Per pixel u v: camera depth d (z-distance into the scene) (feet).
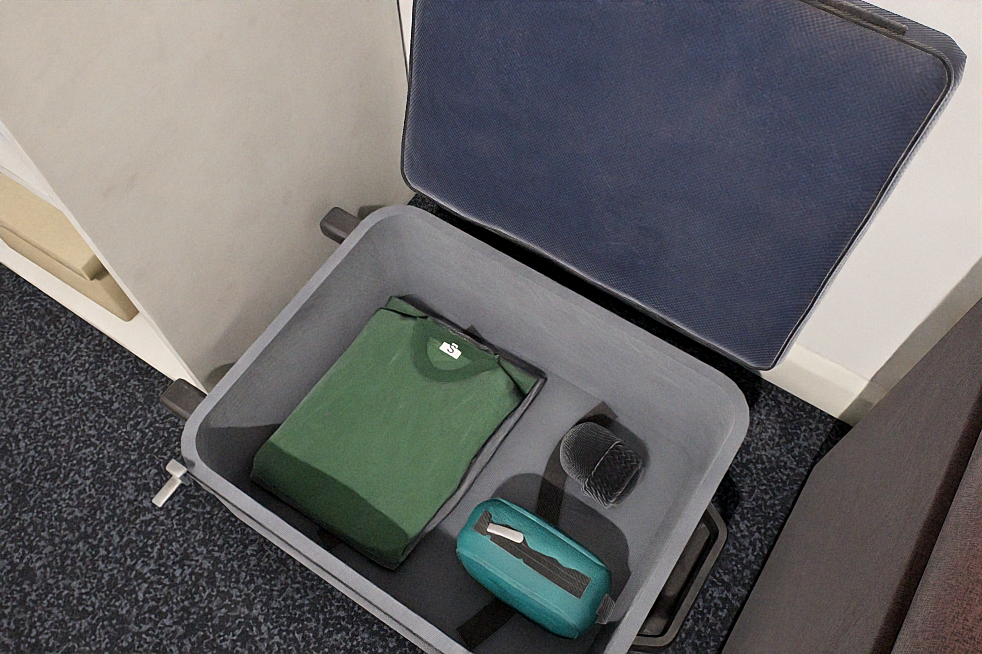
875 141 1.827
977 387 1.442
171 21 1.884
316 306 2.665
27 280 3.242
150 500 2.829
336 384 2.795
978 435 1.372
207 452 2.472
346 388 2.792
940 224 2.098
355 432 2.737
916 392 1.883
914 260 2.240
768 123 1.926
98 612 2.656
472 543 2.379
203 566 2.724
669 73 1.990
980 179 1.932
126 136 1.939
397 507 2.606
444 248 2.788
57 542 2.763
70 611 2.658
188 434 2.382
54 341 3.120
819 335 2.725
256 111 2.298
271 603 2.667
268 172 2.485
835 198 1.956
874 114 1.792
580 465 2.642
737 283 2.264
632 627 2.126
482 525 2.389
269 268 2.751
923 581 1.156
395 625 2.322
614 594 2.597
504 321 2.960
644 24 1.949
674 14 1.896
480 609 2.579
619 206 2.316
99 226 2.005
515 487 2.762
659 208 2.243
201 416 2.408
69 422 2.965
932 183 2.017
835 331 2.662
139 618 2.647
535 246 2.620
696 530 2.692
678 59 1.957
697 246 2.256
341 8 2.396
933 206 2.068
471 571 2.432
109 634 2.625
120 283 2.206
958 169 1.945
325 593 2.681
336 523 2.596
